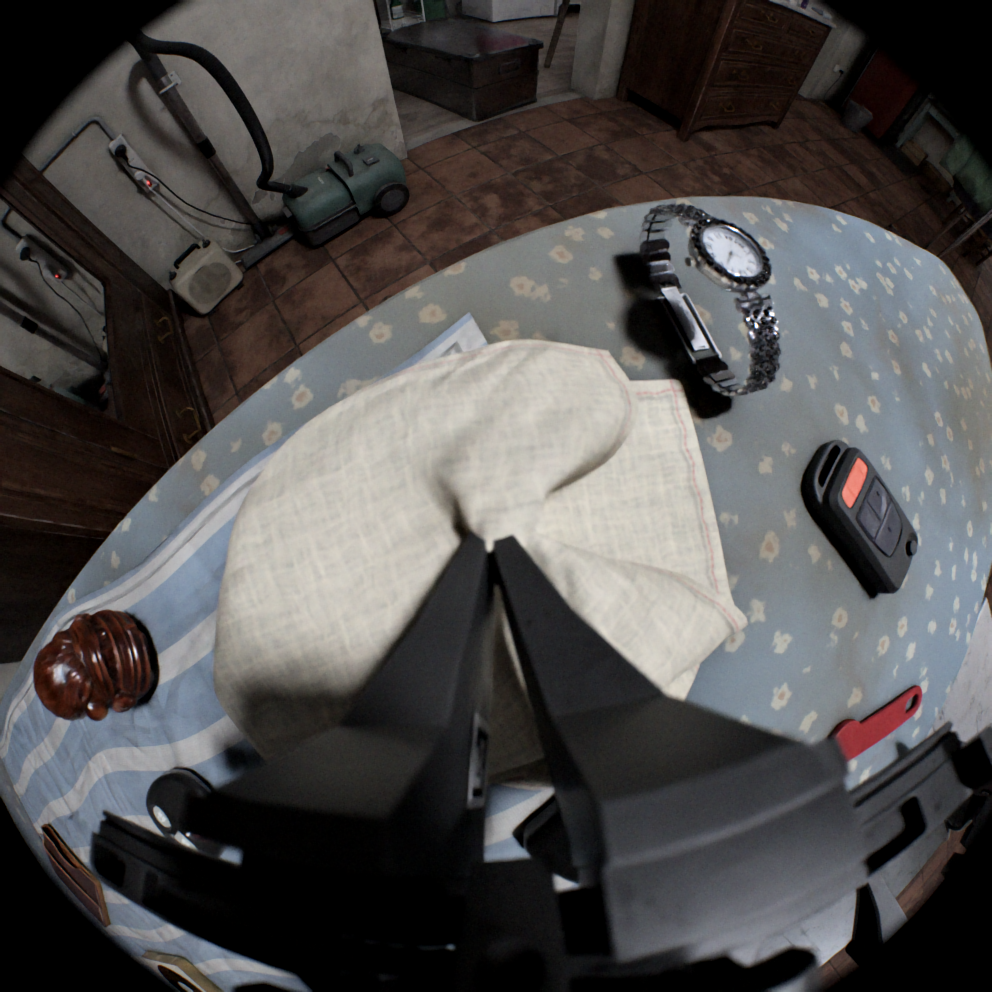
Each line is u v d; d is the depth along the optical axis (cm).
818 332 15.4
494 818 12.2
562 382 12.3
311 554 10.7
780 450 14.4
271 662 10.0
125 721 12.5
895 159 146.1
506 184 120.9
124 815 11.4
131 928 8.8
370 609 10.5
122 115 40.6
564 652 5.8
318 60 66.3
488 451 10.1
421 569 10.5
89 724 12.3
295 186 94.8
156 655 13.1
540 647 6.0
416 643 6.3
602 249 16.0
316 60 65.9
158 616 13.4
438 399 12.0
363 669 10.3
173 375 85.9
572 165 123.5
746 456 14.4
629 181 121.8
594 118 130.2
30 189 28.3
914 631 12.9
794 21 53.0
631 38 95.4
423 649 6.2
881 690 12.5
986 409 14.9
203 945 9.6
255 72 58.2
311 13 48.2
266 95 68.2
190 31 31.7
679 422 14.5
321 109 85.0
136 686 11.1
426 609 7.1
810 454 14.4
